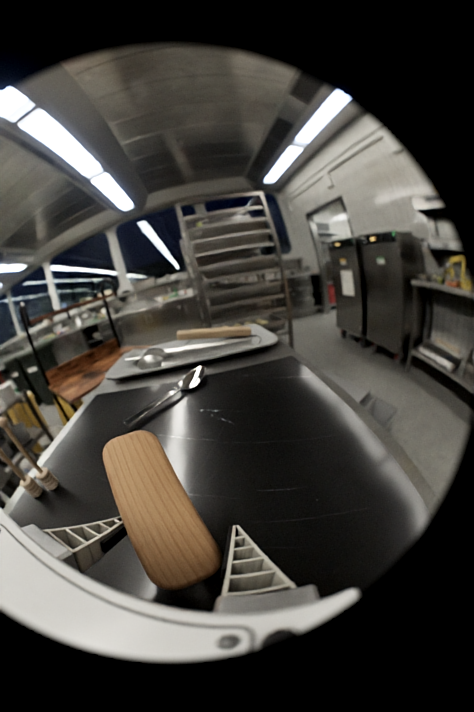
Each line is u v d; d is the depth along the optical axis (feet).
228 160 6.728
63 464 0.673
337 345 5.954
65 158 3.545
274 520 0.297
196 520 0.206
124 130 3.586
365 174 2.124
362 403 2.217
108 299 12.670
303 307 10.268
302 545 0.195
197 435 0.715
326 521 0.218
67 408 5.259
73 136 2.636
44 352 7.578
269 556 0.208
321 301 9.992
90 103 1.658
